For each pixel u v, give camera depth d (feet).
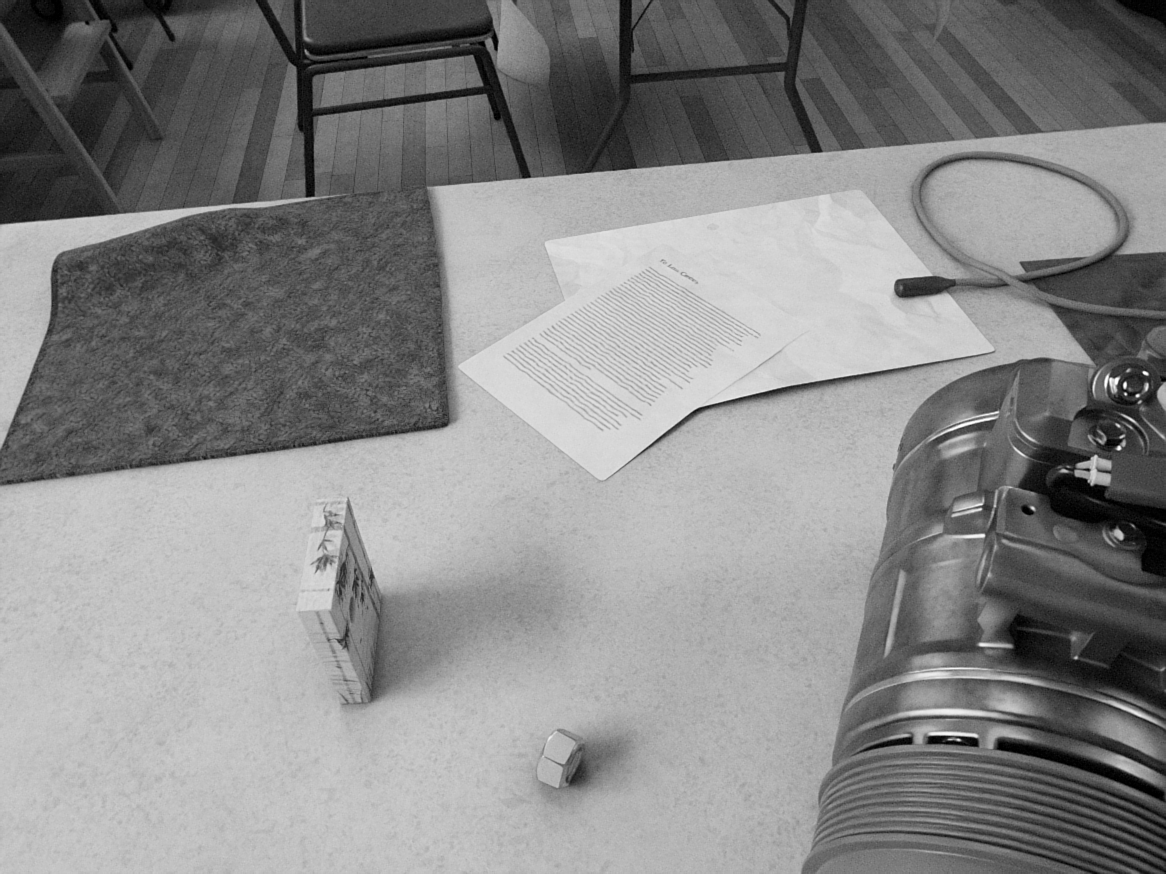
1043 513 0.995
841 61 8.354
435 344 2.131
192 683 1.566
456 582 1.693
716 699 1.520
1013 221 2.426
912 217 2.452
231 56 8.782
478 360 2.107
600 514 1.792
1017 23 8.796
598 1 9.429
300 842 1.380
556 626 1.623
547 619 1.633
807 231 2.418
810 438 1.914
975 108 7.696
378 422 1.962
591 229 2.455
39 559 1.756
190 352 2.135
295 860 1.362
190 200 7.061
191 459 1.913
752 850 1.354
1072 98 7.767
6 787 1.451
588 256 2.369
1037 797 0.874
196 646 1.616
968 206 2.480
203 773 1.457
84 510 1.836
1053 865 0.824
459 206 2.549
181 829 1.398
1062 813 0.859
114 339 2.175
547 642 1.602
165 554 1.755
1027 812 0.866
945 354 2.073
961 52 8.411
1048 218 2.431
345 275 2.323
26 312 2.278
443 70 8.454
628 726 1.492
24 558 1.758
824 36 8.719
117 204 6.712
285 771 1.456
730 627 1.612
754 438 1.919
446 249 2.411
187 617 1.657
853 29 8.807
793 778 1.426
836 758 1.136
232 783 1.445
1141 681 0.959
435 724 1.503
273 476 1.884
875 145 7.334
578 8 9.323
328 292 2.277
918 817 0.908
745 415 1.965
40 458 1.918
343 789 1.434
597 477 1.855
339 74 8.458
